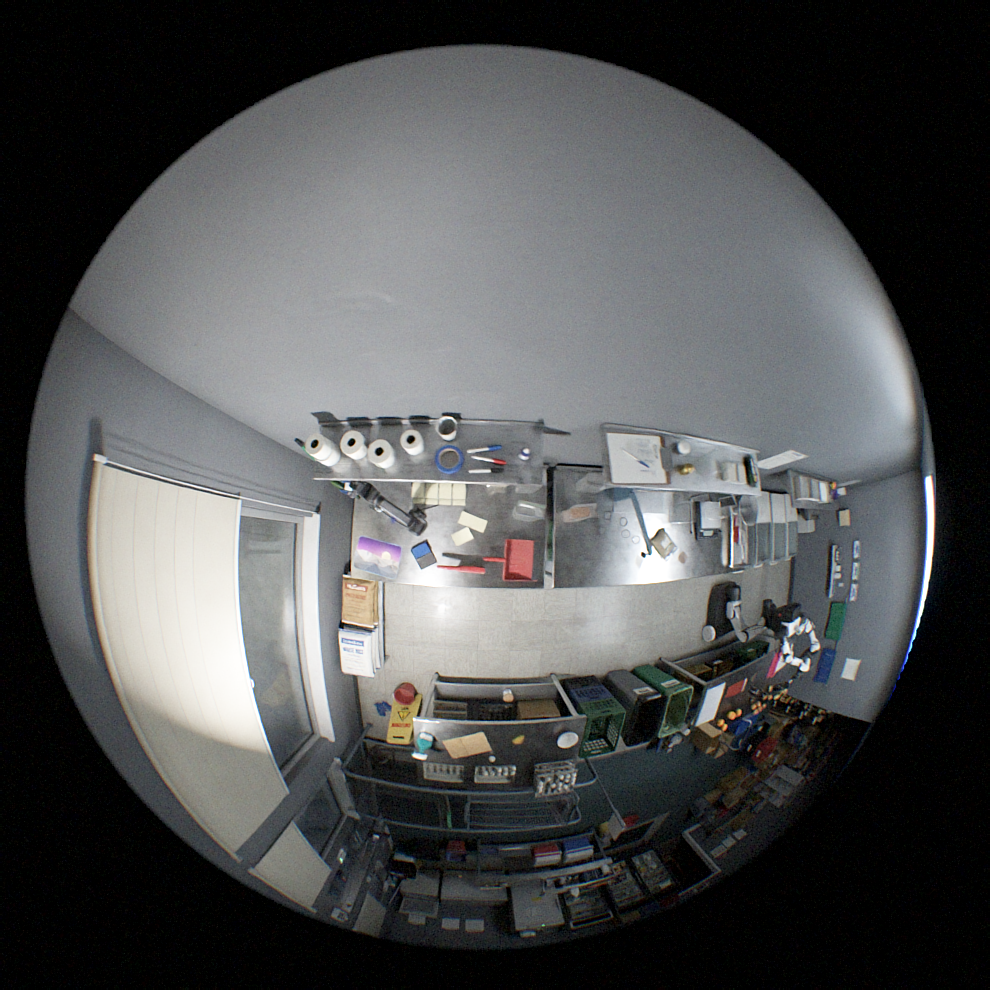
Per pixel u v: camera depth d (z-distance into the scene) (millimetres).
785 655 1155
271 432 1217
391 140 132
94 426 214
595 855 1664
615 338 576
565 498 1742
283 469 1455
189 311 320
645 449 1093
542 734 1494
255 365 640
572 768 1337
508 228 318
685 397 778
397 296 481
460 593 2507
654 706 1731
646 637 2431
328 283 411
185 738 349
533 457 1148
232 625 920
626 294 427
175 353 434
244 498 1087
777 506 1918
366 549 1683
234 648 893
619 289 419
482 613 2481
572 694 2053
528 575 1667
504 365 751
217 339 467
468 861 1737
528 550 1689
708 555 1686
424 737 1423
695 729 1438
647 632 2440
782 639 1241
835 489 1243
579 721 1508
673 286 365
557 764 1411
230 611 927
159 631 471
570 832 1894
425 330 602
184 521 703
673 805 1859
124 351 266
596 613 2479
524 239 339
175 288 227
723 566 1671
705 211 167
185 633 610
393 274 418
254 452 1175
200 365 545
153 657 394
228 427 956
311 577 1756
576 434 1242
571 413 1032
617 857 1410
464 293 483
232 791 392
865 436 418
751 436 943
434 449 1150
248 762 636
